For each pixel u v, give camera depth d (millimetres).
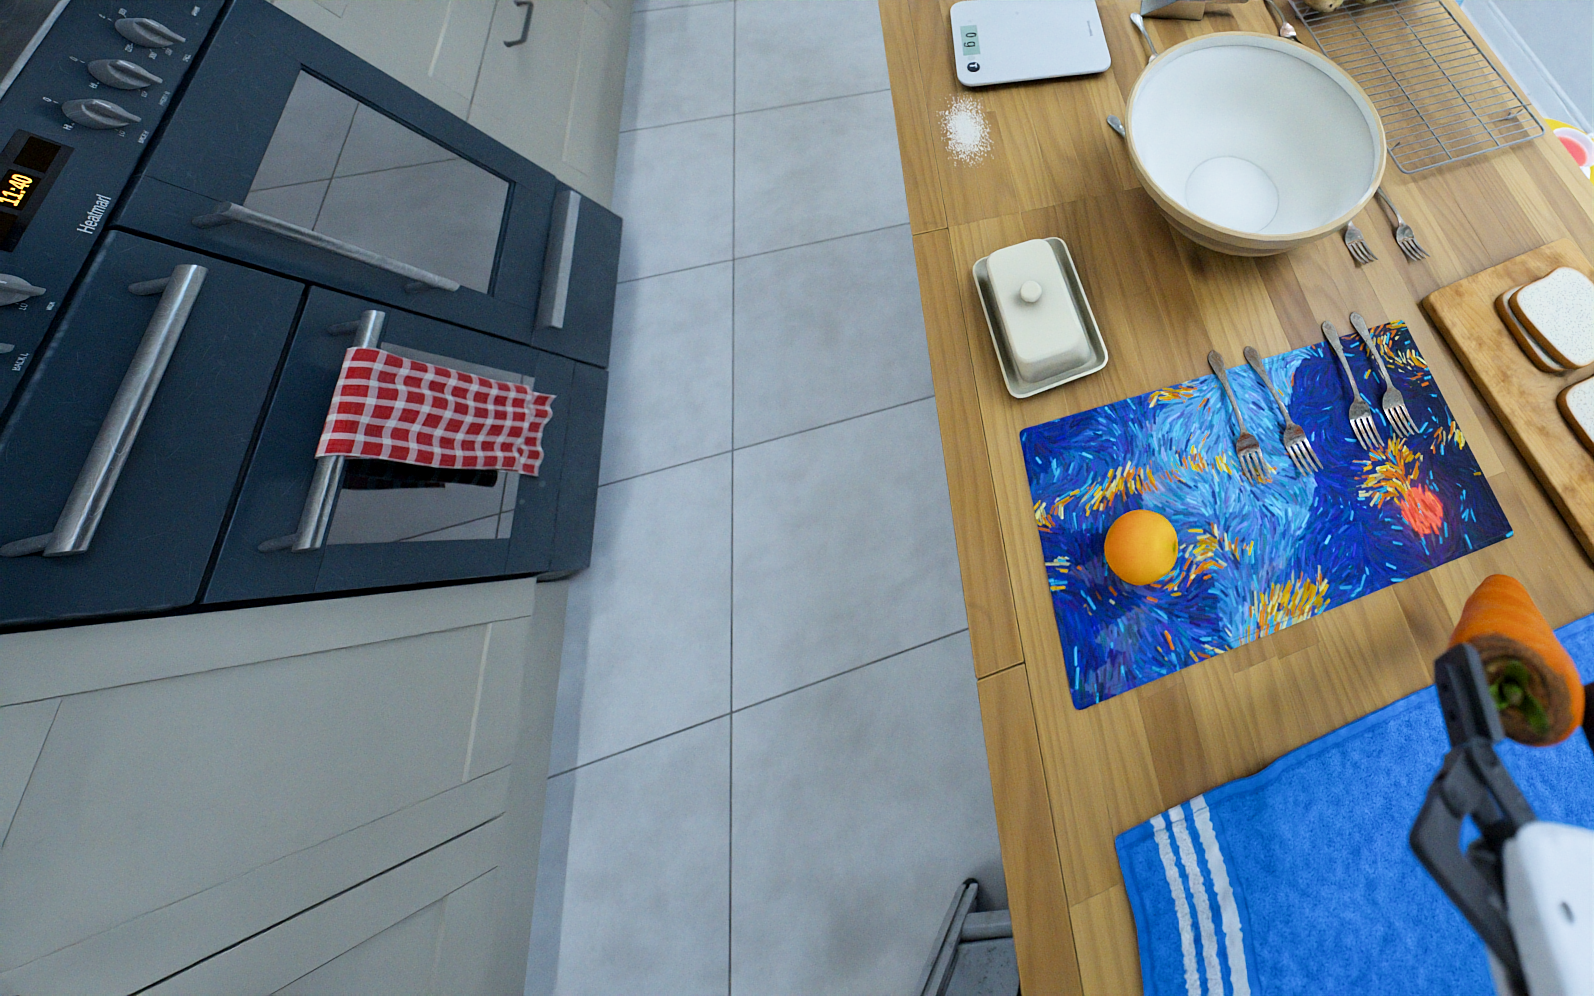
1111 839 414
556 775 1066
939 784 1106
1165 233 645
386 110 1004
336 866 734
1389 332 612
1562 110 1994
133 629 631
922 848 1064
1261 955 391
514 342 1136
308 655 761
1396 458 553
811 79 1845
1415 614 496
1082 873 405
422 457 873
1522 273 641
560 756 1078
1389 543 518
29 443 588
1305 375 582
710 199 1623
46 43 664
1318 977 389
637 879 1015
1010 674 452
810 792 1085
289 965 678
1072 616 472
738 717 1125
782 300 1509
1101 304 600
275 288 802
